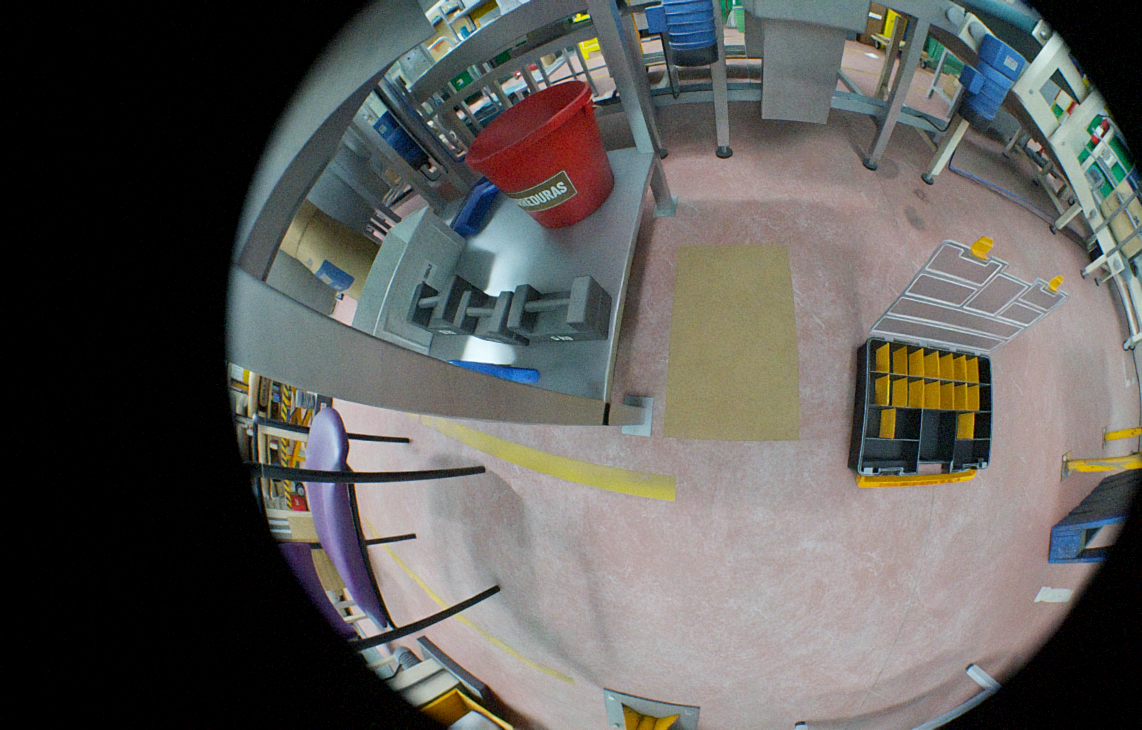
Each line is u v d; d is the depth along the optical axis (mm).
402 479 320
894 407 482
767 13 297
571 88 374
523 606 440
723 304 662
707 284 685
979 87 260
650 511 530
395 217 712
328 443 196
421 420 671
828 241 691
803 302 644
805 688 274
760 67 1154
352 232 385
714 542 492
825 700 231
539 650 373
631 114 468
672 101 705
